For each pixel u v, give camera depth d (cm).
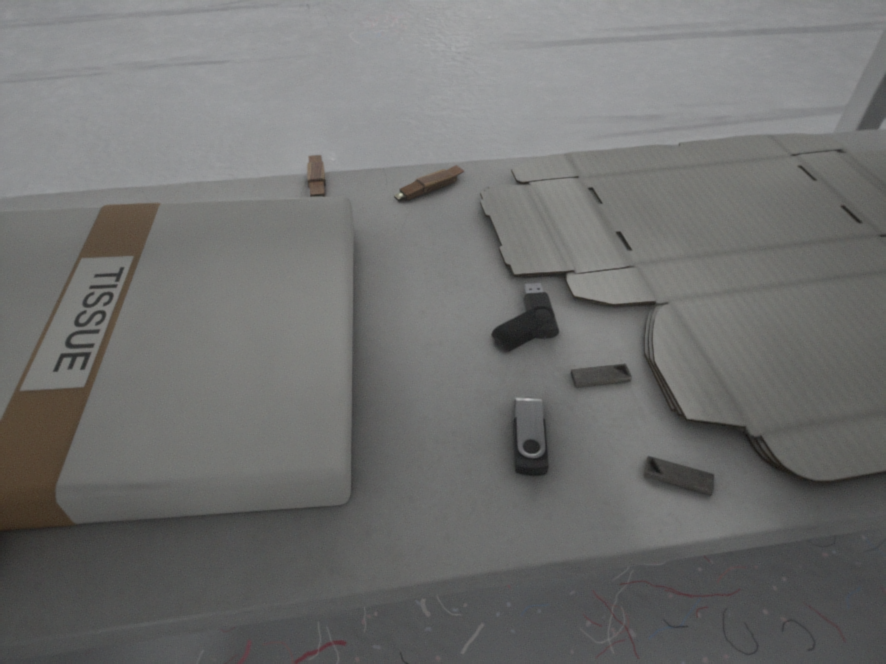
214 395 37.1
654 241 51.6
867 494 36.9
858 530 37.1
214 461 34.1
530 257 50.1
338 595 32.8
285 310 42.0
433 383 42.4
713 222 53.4
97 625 31.6
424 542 34.7
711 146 61.8
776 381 41.5
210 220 48.8
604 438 39.5
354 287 48.9
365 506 36.2
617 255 50.3
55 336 40.1
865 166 59.6
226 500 34.4
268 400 36.9
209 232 47.7
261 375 38.2
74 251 46.1
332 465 33.9
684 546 34.9
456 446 39.0
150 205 49.9
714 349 43.4
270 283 43.9
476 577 33.6
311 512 35.9
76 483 33.1
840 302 46.7
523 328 44.4
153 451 34.5
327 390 37.4
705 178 58.0
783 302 46.7
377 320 46.4
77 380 37.7
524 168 58.9
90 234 47.4
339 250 46.4
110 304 42.1
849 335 44.4
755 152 61.1
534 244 51.2
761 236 52.1
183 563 33.8
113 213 49.2
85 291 43.0
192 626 32.6
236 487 33.6
